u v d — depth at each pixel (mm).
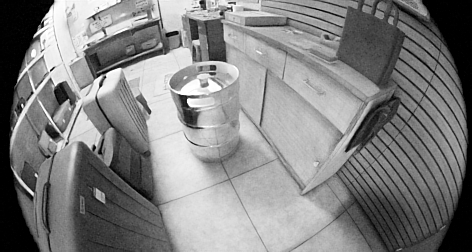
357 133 537
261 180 1074
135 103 1139
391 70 402
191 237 823
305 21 821
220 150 1070
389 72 404
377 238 706
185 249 772
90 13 1558
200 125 871
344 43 480
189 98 732
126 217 456
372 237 722
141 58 2783
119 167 675
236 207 954
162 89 1846
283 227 860
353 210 879
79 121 1550
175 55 2654
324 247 749
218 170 1128
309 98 636
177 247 776
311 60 522
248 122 1437
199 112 799
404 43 347
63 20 1096
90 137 1349
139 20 2318
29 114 709
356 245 715
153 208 778
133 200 584
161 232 705
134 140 1008
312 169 822
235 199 989
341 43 492
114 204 419
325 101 558
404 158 526
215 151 1062
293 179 1071
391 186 624
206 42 1308
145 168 949
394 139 577
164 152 1229
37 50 609
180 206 950
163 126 1422
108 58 2509
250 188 1038
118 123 857
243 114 1507
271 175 1097
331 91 513
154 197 980
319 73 532
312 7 719
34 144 803
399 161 564
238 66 1220
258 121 1247
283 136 1003
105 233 293
